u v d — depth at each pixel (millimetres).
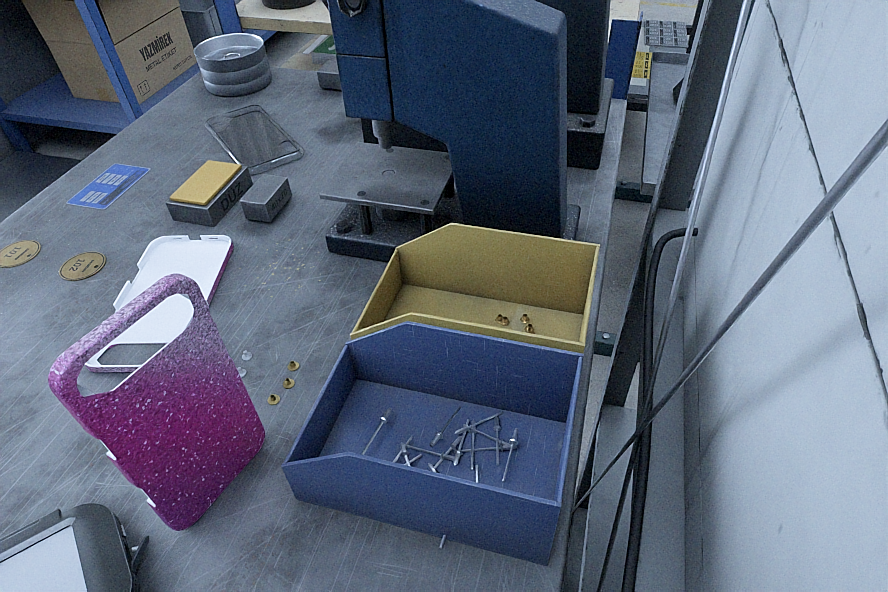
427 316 377
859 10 234
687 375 279
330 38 1069
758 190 334
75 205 610
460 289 491
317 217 582
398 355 399
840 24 252
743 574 253
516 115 425
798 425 223
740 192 374
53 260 547
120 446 288
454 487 299
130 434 291
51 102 2250
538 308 479
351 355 415
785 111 309
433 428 401
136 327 480
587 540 734
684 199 611
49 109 2208
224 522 361
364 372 425
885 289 177
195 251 547
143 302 273
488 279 474
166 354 294
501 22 382
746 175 367
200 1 2808
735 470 288
